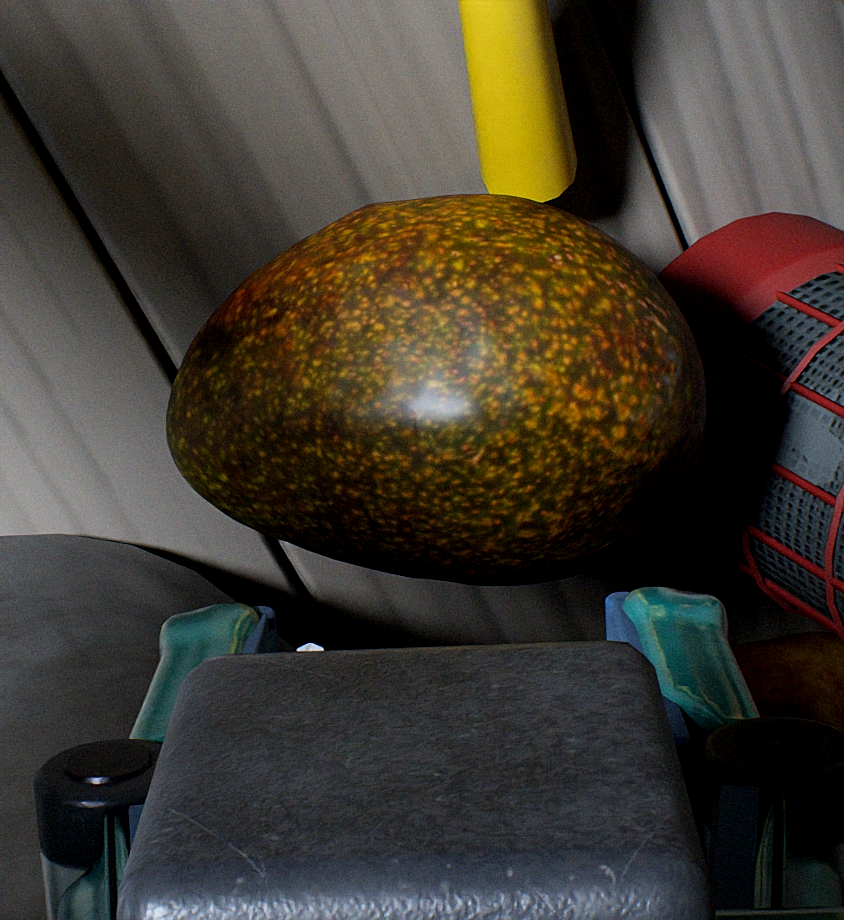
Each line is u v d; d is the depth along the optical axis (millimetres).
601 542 382
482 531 372
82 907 202
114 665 362
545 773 125
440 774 126
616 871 114
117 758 215
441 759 128
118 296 408
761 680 489
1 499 412
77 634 372
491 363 364
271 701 139
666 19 448
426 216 383
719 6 453
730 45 459
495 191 429
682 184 466
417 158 430
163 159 403
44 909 305
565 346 365
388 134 425
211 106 404
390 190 430
